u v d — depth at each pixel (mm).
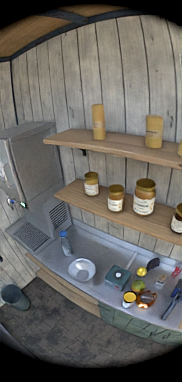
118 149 554
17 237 1186
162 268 919
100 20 444
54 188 1083
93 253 1092
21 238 1177
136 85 574
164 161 471
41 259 1059
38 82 852
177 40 354
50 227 1140
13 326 1137
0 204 1227
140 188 658
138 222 692
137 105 621
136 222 693
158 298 743
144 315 665
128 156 540
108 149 573
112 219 734
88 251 1109
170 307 626
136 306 726
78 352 940
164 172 697
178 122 554
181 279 808
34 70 815
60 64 702
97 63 604
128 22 401
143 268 876
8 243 1364
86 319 1311
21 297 1290
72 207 1246
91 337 1111
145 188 647
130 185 846
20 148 795
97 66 613
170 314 630
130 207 779
